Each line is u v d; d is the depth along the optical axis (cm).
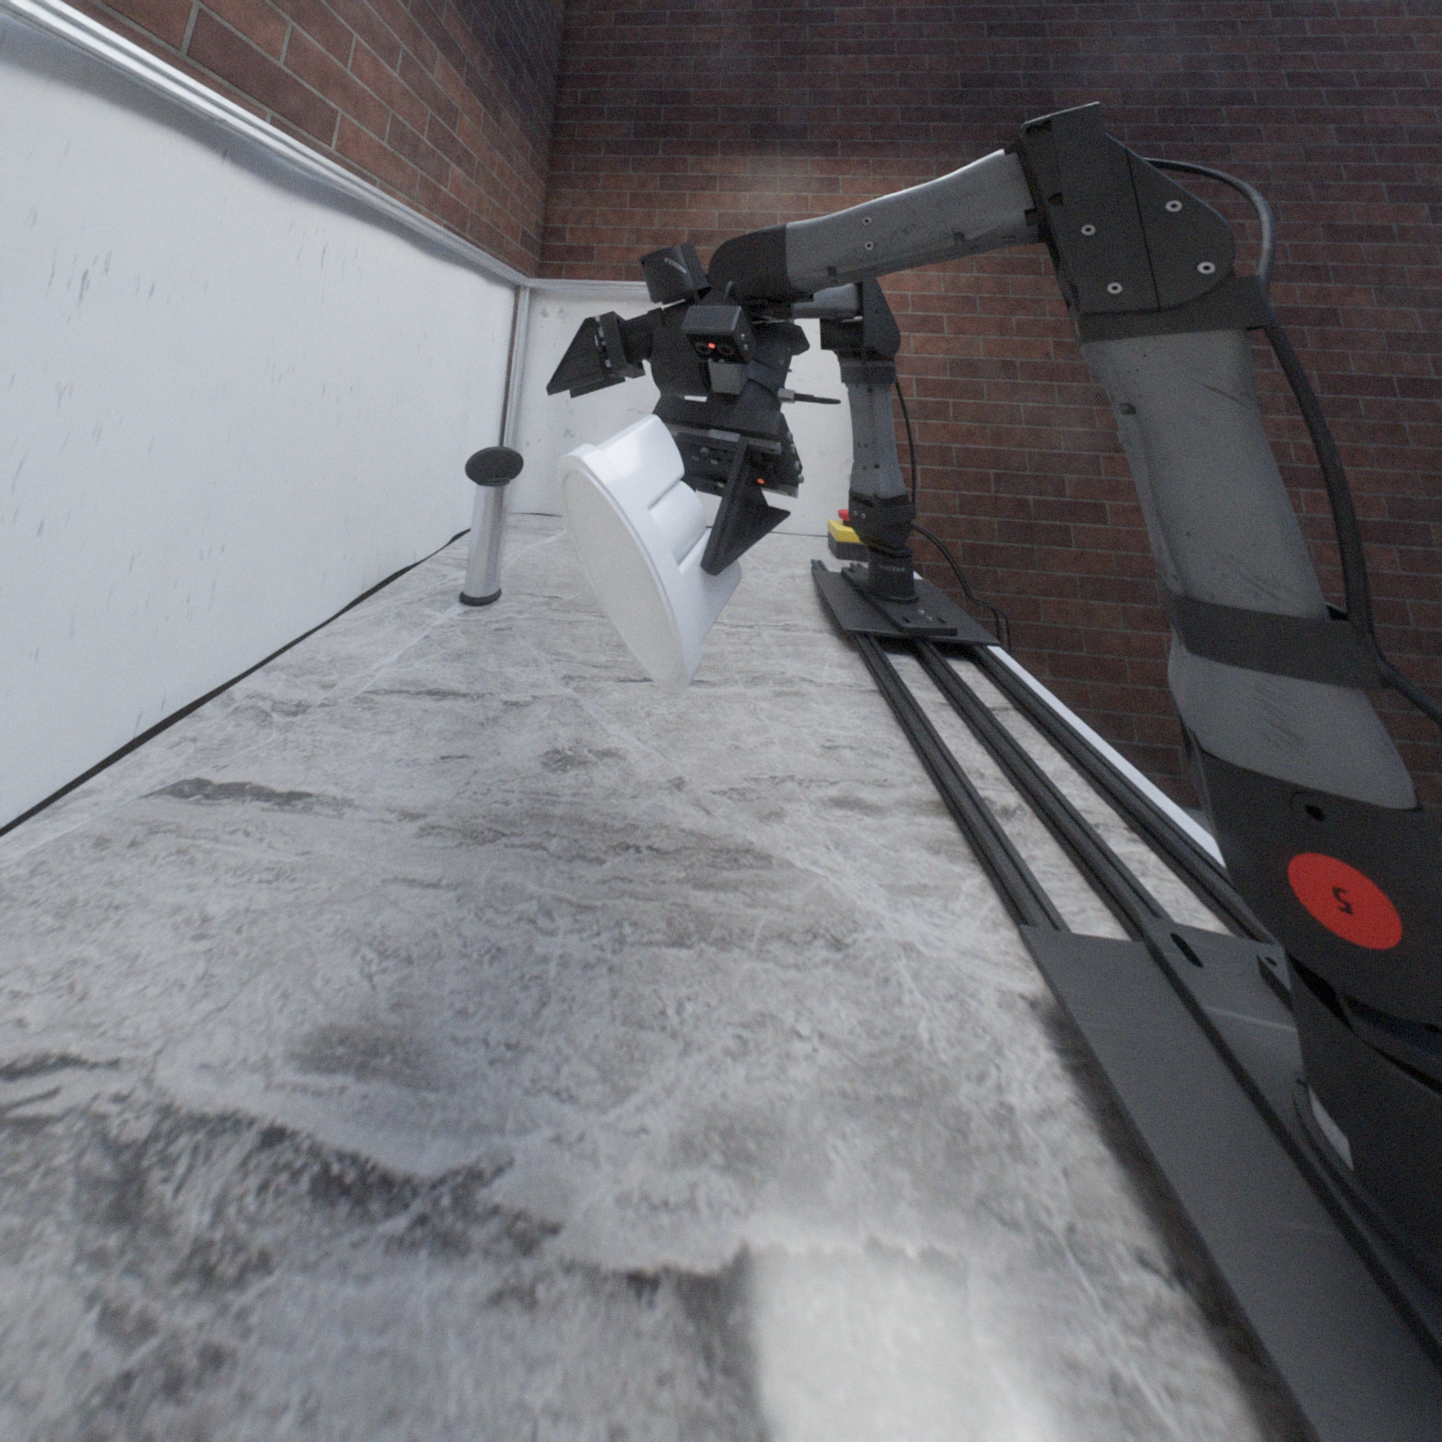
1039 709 46.5
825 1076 22.4
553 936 27.5
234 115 44.0
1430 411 136.0
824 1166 19.8
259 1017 23.5
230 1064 21.9
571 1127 20.5
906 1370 15.8
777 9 177.7
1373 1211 16.9
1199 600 21.9
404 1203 18.5
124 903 28.1
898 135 164.3
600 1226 18.2
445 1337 16.0
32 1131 19.8
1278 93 157.5
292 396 54.4
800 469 34.3
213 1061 22.0
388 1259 17.3
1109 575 133.9
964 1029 24.3
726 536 27.0
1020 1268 17.7
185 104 40.6
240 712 43.7
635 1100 21.4
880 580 66.3
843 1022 24.4
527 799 36.2
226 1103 20.7
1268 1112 19.8
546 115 166.7
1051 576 134.9
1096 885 31.4
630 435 28.6
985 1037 24.1
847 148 164.8
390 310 70.4
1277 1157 19.0
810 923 28.8
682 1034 23.6
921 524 139.9
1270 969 23.7
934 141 162.9
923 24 172.0
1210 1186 18.2
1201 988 23.6
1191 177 154.1
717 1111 21.2
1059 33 167.4
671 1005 24.7
